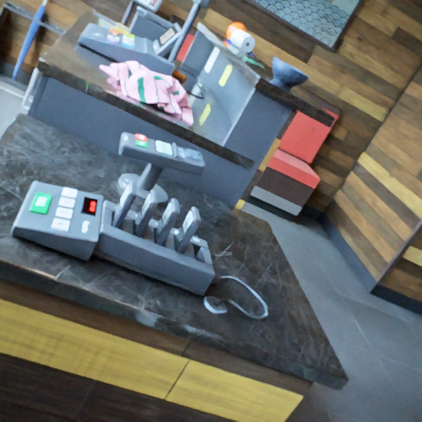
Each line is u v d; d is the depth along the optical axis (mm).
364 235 4060
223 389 875
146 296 799
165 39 1676
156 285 842
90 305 751
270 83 1243
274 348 857
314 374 874
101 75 1321
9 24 3712
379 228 3914
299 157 4324
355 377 2537
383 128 4391
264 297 1005
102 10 3744
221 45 1745
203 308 854
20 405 836
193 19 1563
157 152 1082
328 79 4198
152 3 3456
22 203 855
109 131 1262
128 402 863
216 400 885
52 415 854
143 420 887
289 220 4290
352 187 4469
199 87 1982
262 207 4201
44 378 816
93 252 814
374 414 2328
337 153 4512
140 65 1439
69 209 842
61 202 847
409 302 3804
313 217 4763
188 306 836
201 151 1316
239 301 939
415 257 3637
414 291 3778
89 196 908
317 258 3823
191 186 1357
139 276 840
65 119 1235
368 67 4197
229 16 3875
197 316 823
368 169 4352
